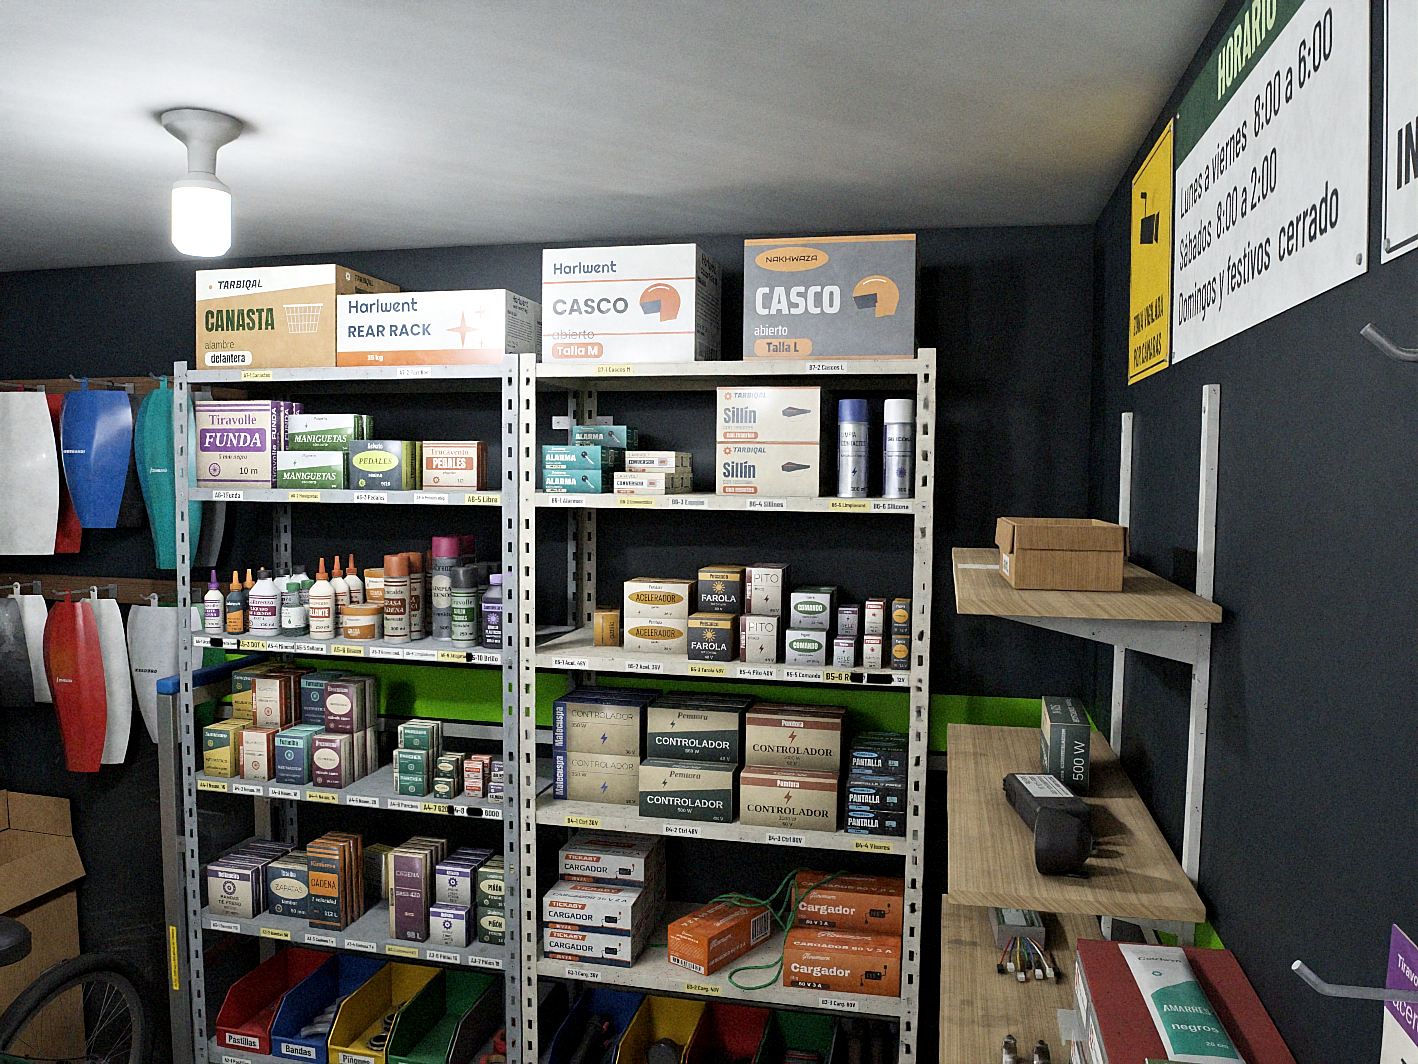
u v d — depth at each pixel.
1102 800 1.555
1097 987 1.024
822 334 2.098
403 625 2.344
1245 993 1.007
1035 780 1.502
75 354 2.928
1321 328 0.891
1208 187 1.284
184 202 1.643
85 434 2.680
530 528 2.227
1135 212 1.799
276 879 2.486
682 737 2.274
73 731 2.761
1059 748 1.577
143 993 2.712
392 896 2.376
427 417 2.703
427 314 2.276
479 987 2.674
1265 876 1.003
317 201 2.202
